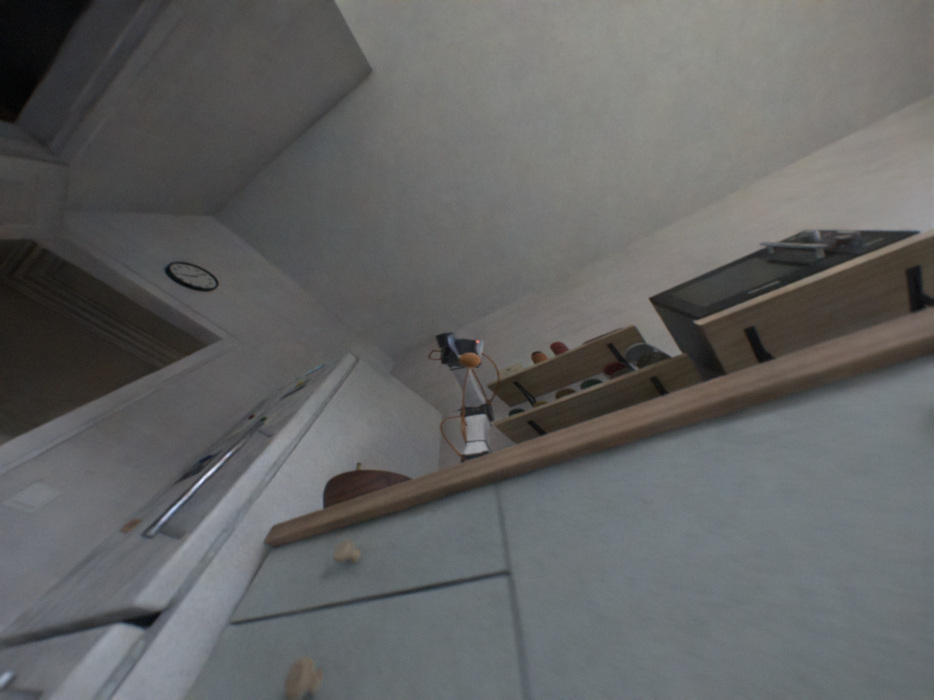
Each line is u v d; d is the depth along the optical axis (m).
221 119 1.540
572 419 1.046
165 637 0.440
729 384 0.340
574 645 0.243
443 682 0.267
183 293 1.708
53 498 0.882
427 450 1.273
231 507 0.607
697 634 0.214
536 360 1.419
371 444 1.037
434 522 0.424
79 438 1.011
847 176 1.573
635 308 1.572
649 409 0.368
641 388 0.956
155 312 1.621
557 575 0.290
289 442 0.802
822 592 0.201
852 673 0.172
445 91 1.920
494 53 1.813
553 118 1.981
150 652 0.421
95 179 1.436
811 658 0.183
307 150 2.126
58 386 2.421
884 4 1.653
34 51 1.871
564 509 0.341
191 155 1.652
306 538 0.547
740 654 0.197
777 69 1.814
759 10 1.680
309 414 0.916
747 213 1.811
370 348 2.948
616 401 0.991
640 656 0.219
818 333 0.743
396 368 2.917
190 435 1.267
